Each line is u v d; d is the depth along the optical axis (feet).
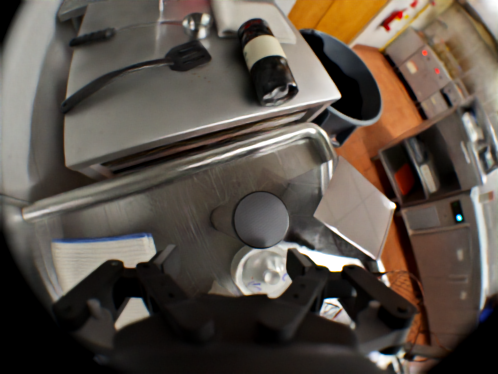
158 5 1.366
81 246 0.690
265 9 1.794
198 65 1.233
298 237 1.237
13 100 0.599
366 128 6.736
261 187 1.358
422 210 4.437
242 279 0.884
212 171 1.272
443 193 3.945
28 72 0.789
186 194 1.146
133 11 1.238
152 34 1.222
